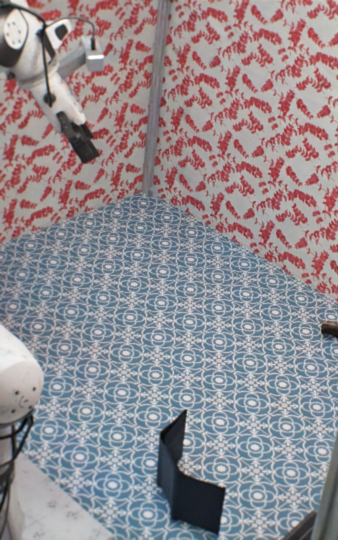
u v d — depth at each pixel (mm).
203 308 2053
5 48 1364
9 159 2079
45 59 1452
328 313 2096
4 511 1371
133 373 1840
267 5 2014
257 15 2041
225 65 2149
